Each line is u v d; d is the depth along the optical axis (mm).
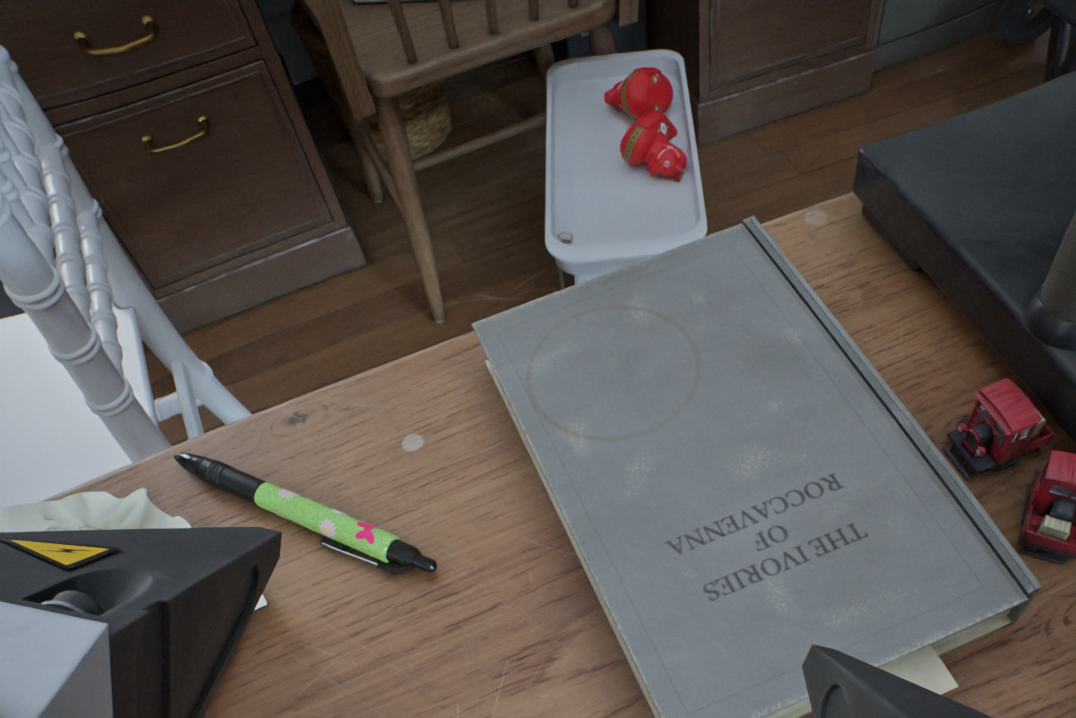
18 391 939
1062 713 306
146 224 1394
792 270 379
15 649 70
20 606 75
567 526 362
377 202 1706
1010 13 1710
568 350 371
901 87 1719
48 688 68
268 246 1520
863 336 396
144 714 94
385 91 1152
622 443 346
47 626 74
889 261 416
